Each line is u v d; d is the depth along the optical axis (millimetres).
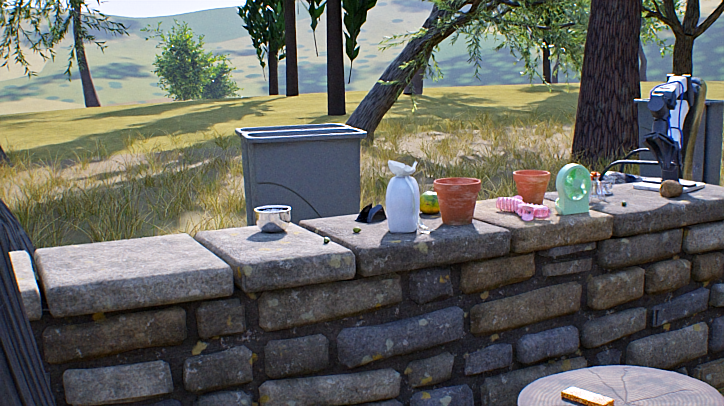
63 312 1820
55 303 1807
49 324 1855
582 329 2561
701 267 2743
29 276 1900
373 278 2211
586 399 1770
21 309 213
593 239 2476
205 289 1962
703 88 4053
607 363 2605
